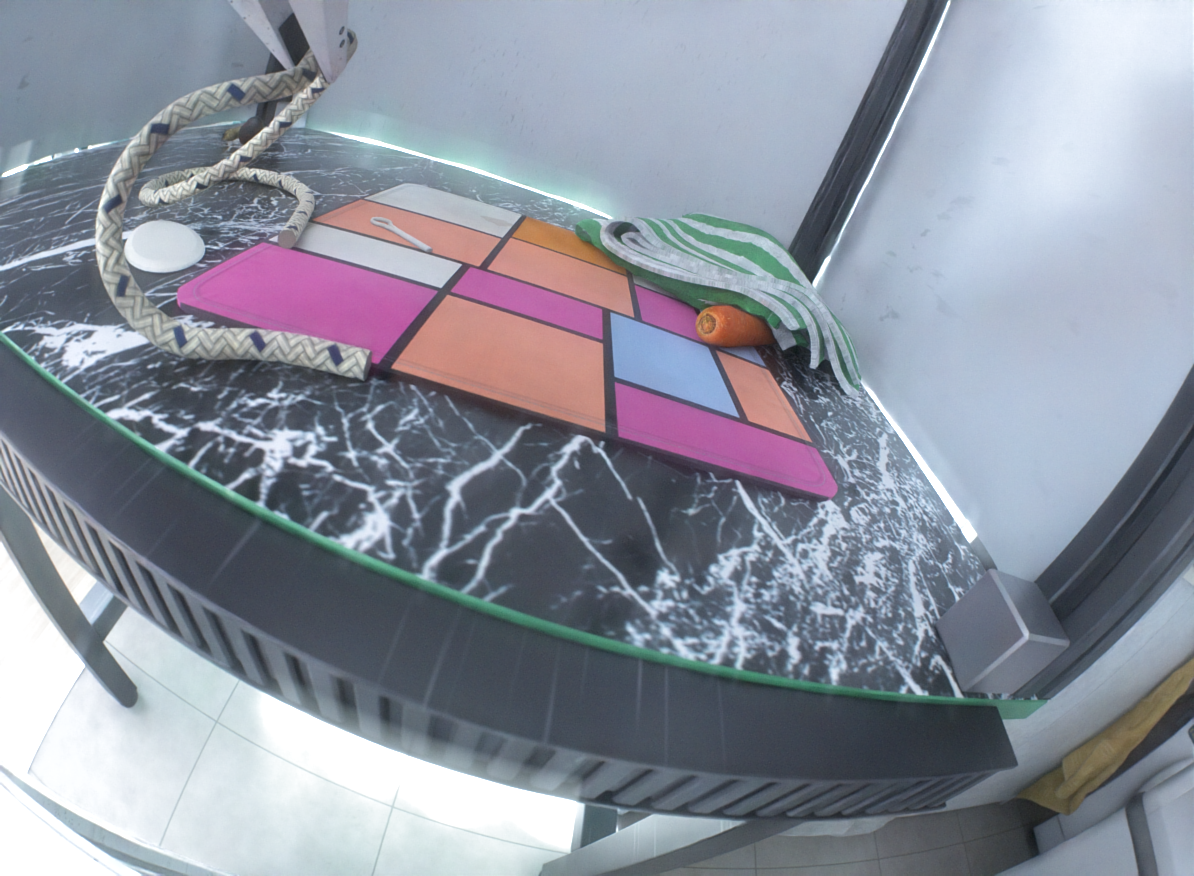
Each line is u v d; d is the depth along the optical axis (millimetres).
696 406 245
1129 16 144
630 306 334
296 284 193
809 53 506
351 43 152
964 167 363
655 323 325
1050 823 743
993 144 320
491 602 116
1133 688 509
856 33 484
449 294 243
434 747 114
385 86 548
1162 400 152
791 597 159
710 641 132
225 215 230
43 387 86
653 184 605
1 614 328
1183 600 376
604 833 502
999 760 122
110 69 219
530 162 599
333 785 555
